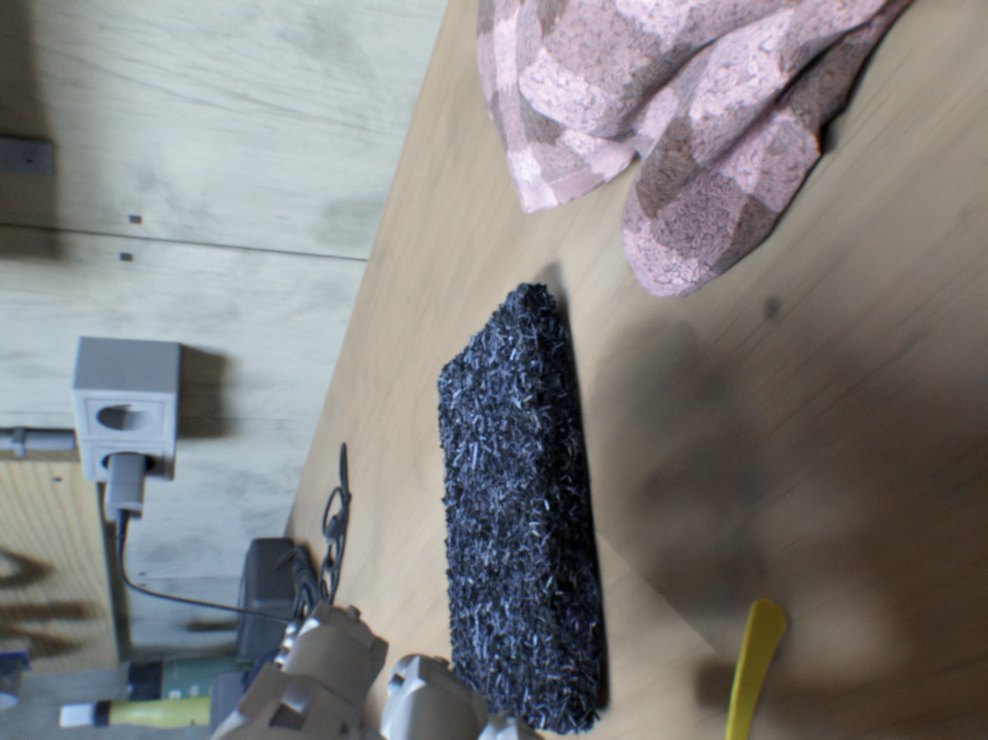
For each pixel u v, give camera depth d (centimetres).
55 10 38.4
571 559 22.6
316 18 40.7
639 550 20.8
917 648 12.9
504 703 24.6
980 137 12.3
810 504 15.2
